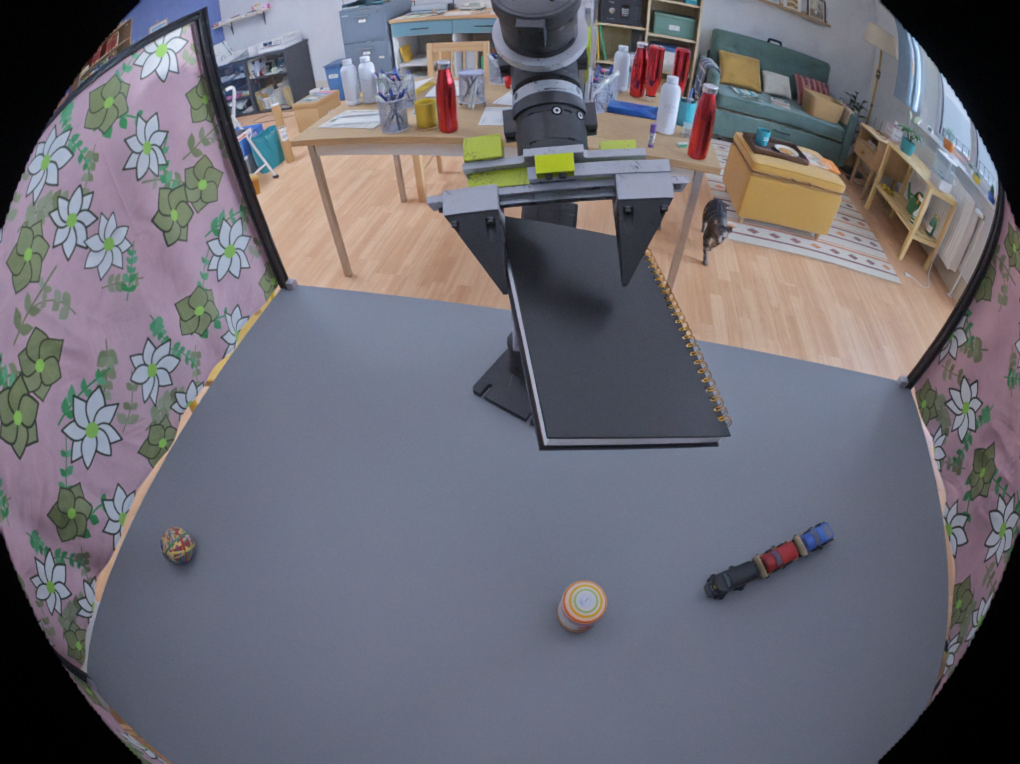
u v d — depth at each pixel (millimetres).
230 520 593
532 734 429
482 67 3537
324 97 3379
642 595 532
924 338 1871
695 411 304
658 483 632
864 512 577
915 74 1837
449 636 505
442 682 469
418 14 3310
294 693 447
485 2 3356
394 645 496
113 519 546
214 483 630
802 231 2435
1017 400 377
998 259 428
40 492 385
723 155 3101
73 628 400
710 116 1214
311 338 825
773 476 629
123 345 555
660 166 311
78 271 439
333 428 698
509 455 666
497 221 333
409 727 432
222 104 596
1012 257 365
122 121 424
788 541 532
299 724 422
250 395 741
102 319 503
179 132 556
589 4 275
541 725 436
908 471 612
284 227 2485
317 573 551
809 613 493
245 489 626
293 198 2719
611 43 3514
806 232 2431
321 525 595
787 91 3084
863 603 487
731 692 442
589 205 2528
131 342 573
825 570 528
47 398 412
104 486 533
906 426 671
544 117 312
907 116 2396
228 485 629
